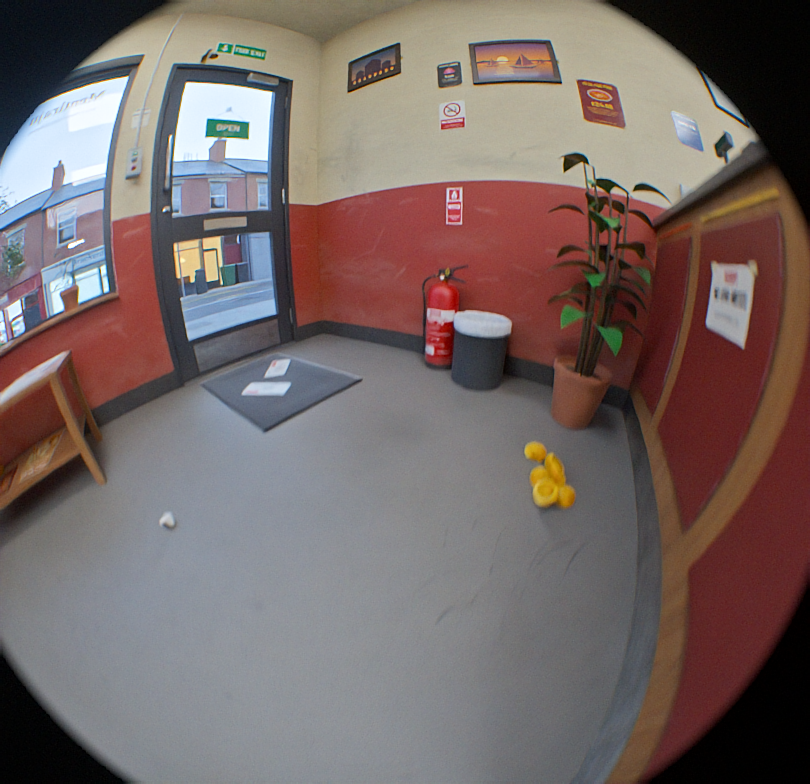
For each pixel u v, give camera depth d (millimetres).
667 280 580
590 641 310
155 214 864
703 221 264
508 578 482
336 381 1312
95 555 402
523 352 1303
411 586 487
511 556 529
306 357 1650
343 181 1445
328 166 1444
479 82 693
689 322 437
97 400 910
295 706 257
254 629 379
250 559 521
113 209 657
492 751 169
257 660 324
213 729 170
